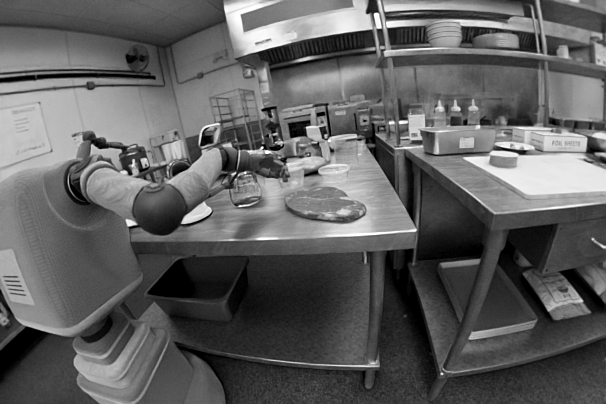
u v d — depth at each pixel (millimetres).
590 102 1536
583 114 1725
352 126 2945
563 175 395
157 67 3564
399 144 1059
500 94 2670
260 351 904
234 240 550
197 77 3843
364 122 2928
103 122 2621
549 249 352
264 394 914
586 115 1672
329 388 894
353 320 972
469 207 455
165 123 3868
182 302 1029
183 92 4022
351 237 476
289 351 884
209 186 468
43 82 1694
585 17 464
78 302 426
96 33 2237
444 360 657
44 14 1302
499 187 445
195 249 594
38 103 1681
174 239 615
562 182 363
